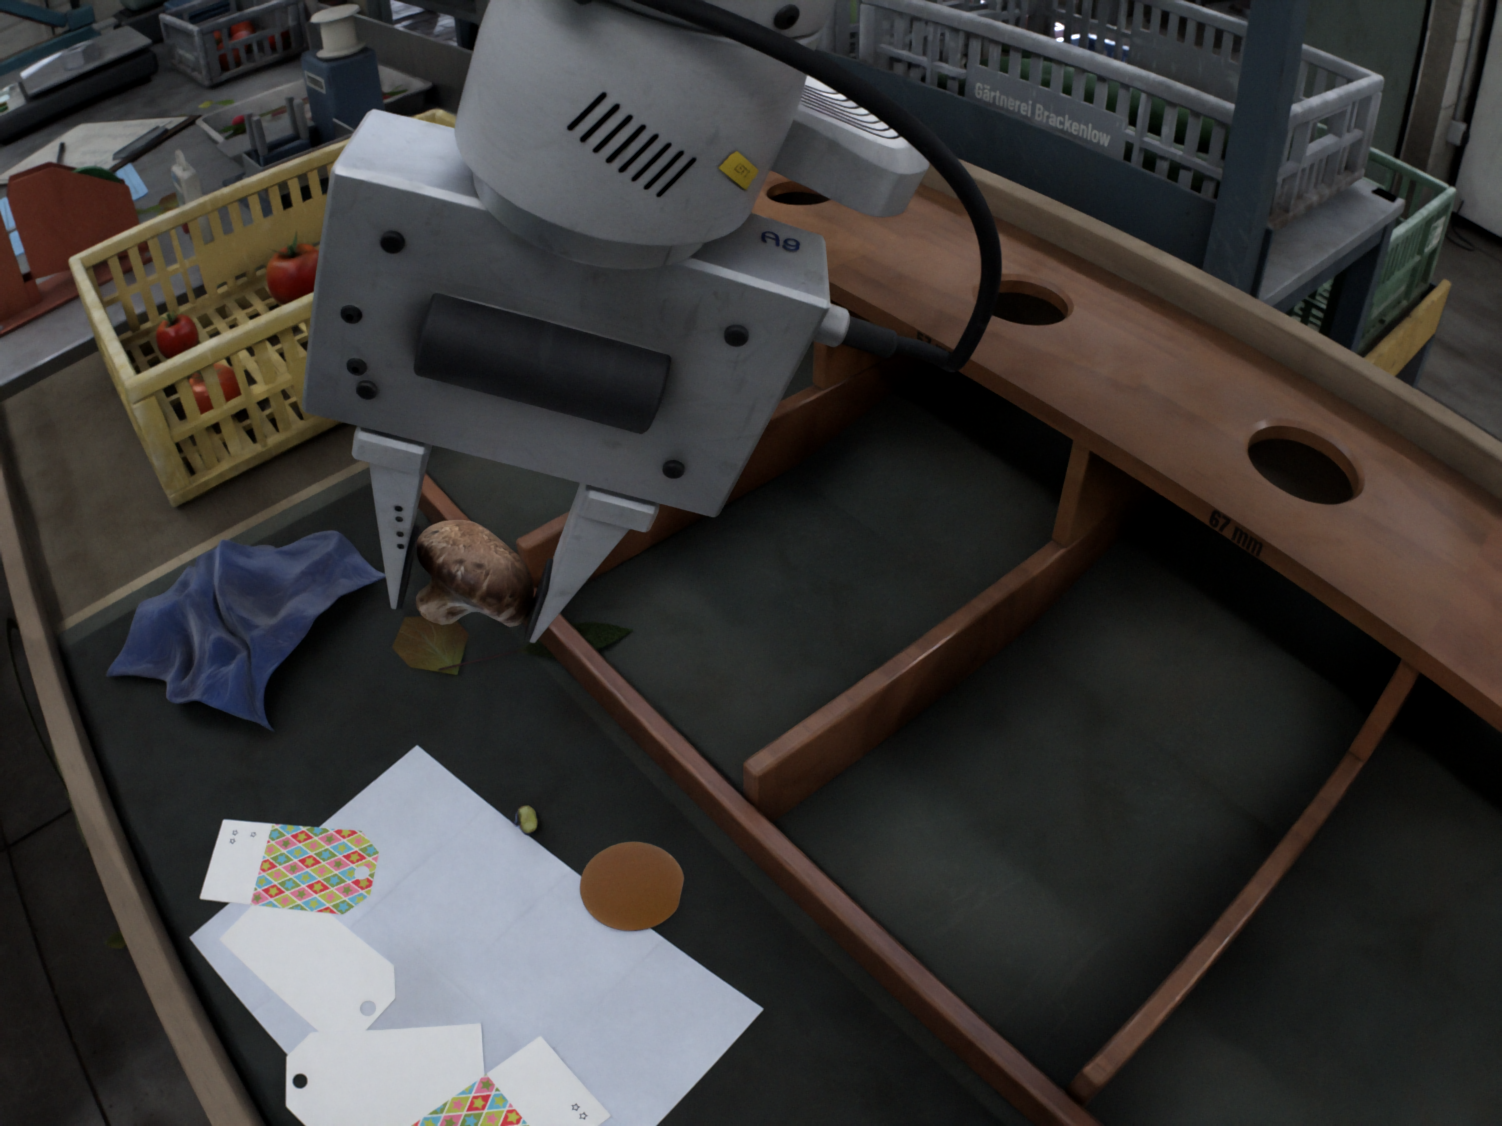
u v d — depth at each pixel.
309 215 0.955
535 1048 0.439
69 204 0.964
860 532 0.684
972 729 0.570
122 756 0.558
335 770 0.555
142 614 0.607
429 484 0.685
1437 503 0.487
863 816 0.532
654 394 0.272
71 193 0.959
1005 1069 0.404
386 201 0.237
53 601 0.664
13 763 1.605
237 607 0.591
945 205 0.722
